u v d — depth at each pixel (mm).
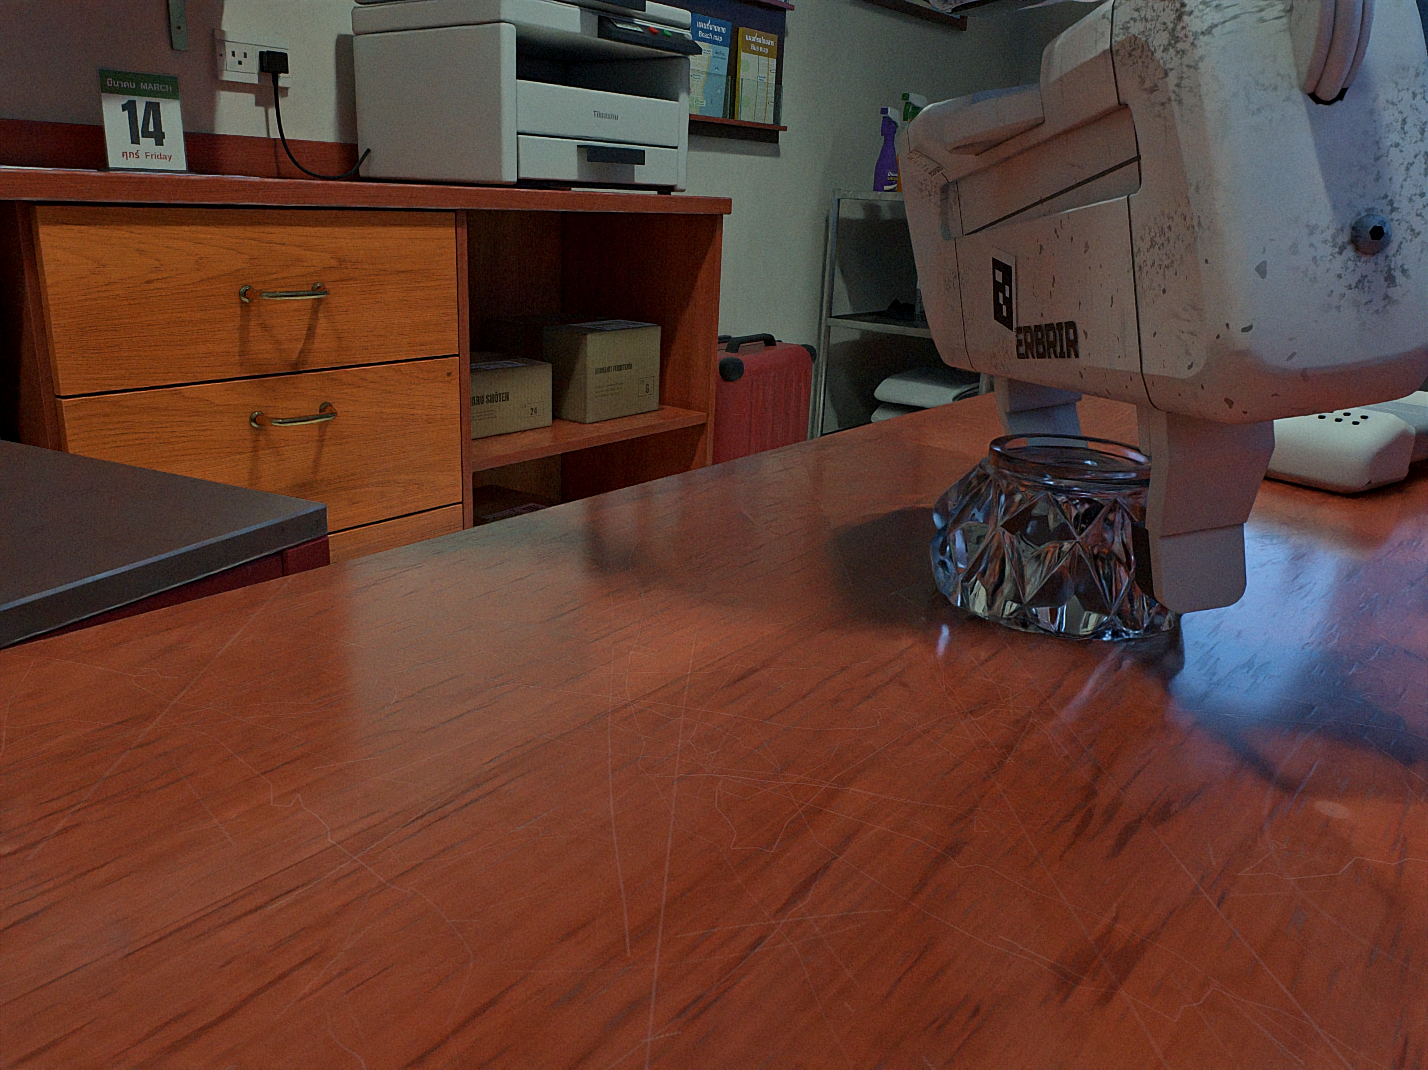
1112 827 176
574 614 254
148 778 178
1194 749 202
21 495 529
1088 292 219
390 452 1516
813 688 221
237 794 174
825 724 206
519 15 1543
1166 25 171
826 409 3186
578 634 243
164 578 457
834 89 2871
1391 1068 128
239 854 159
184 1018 128
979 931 149
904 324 3043
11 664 216
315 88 1749
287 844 162
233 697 207
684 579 280
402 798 175
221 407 1310
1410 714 221
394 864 158
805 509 348
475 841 165
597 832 168
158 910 146
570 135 1666
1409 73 162
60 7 1447
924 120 287
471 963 139
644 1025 130
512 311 2152
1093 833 174
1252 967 144
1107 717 214
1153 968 143
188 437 1287
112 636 231
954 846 169
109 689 208
